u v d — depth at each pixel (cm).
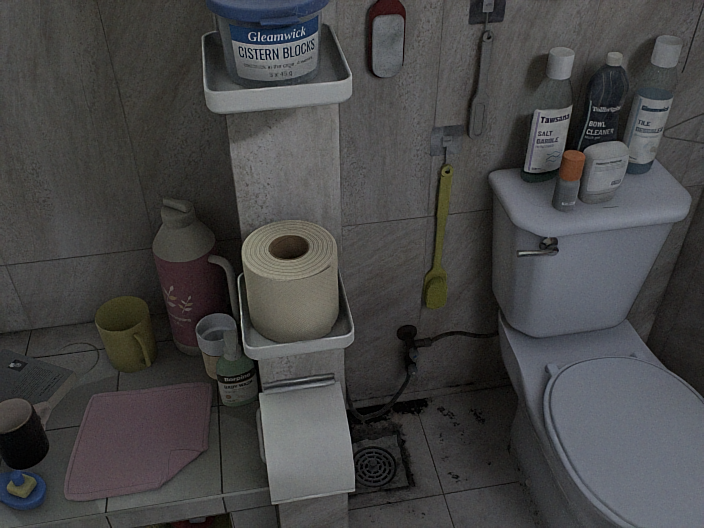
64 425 136.6
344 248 158.9
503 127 146.1
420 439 187.4
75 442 132.7
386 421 192.0
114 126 130.8
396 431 189.9
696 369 178.1
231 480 127.0
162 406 139.3
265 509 133.3
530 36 134.3
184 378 145.5
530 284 147.9
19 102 124.8
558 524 159.2
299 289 73.8
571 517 151.1
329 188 81.5
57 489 125.9
